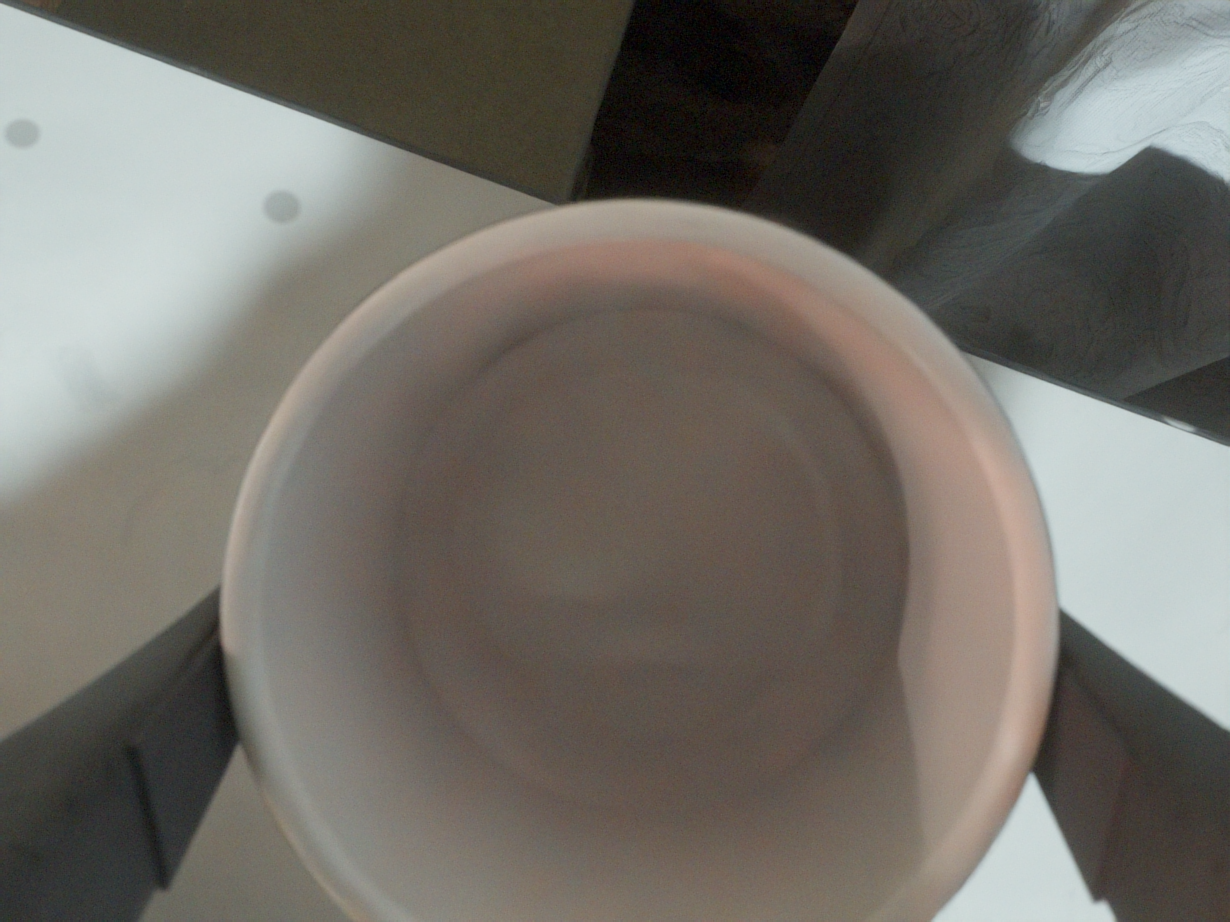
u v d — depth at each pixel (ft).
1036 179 1.670
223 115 1.075
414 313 0.372
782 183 2.535
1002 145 1.654
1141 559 1.138
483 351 0.512
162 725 0.332
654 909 0.435
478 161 1.758
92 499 0.968
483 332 0.472
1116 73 1.432
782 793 0.521
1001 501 0.356
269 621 0.382
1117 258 2.135
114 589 0.953
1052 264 2.258
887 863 0.386
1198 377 2.701
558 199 1.123
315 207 1.069
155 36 1.710
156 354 1.008
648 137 2.885
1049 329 2.404
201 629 0.379
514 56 1.814
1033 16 1.742
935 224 1.867
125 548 0.963
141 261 1.026
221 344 1.021
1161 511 1.155
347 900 0.368
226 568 0.370
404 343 0.398
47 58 1.057
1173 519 1.156
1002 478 0.354
